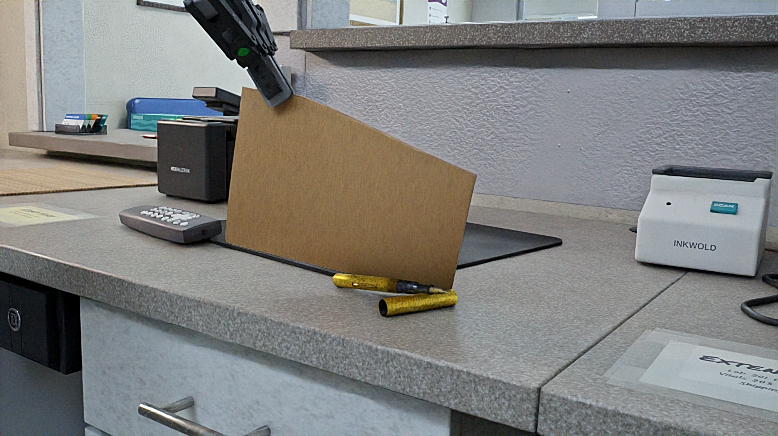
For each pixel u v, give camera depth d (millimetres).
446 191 551
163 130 1179
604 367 474
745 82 980
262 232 640
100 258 735
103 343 730
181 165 1157
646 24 998
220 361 631
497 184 1209
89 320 740
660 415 401
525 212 1171
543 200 1166
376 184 584
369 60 1328
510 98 1179
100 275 682
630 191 1085
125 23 3261
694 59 1014
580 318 584
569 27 1060
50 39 1936
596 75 1095
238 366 619
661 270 774
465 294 647
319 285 660
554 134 1143
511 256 818
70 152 1731
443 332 536
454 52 1228
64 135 1819
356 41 1279
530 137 1167
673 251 773
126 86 3305
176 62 3523
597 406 417
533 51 1148
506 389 449
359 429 550
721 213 764
